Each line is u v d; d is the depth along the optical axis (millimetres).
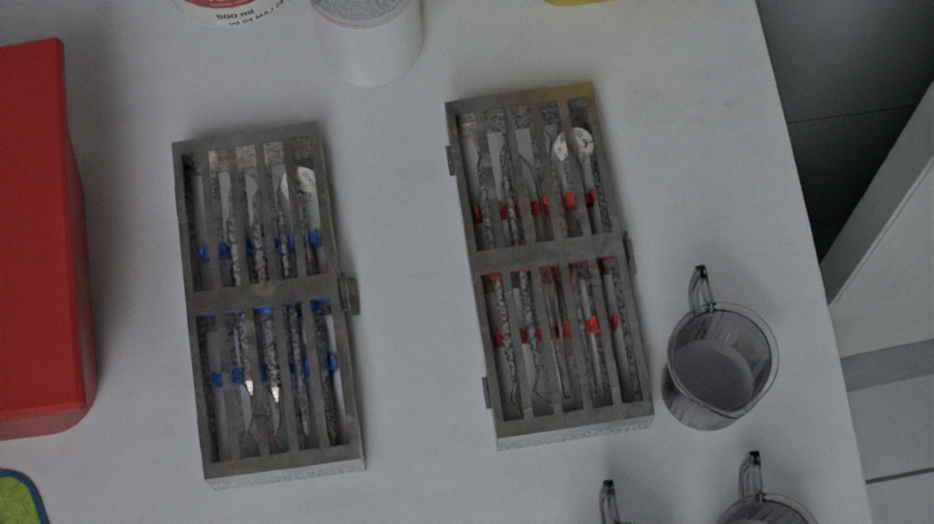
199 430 826
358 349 875
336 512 845
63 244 767
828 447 853
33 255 765
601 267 888
